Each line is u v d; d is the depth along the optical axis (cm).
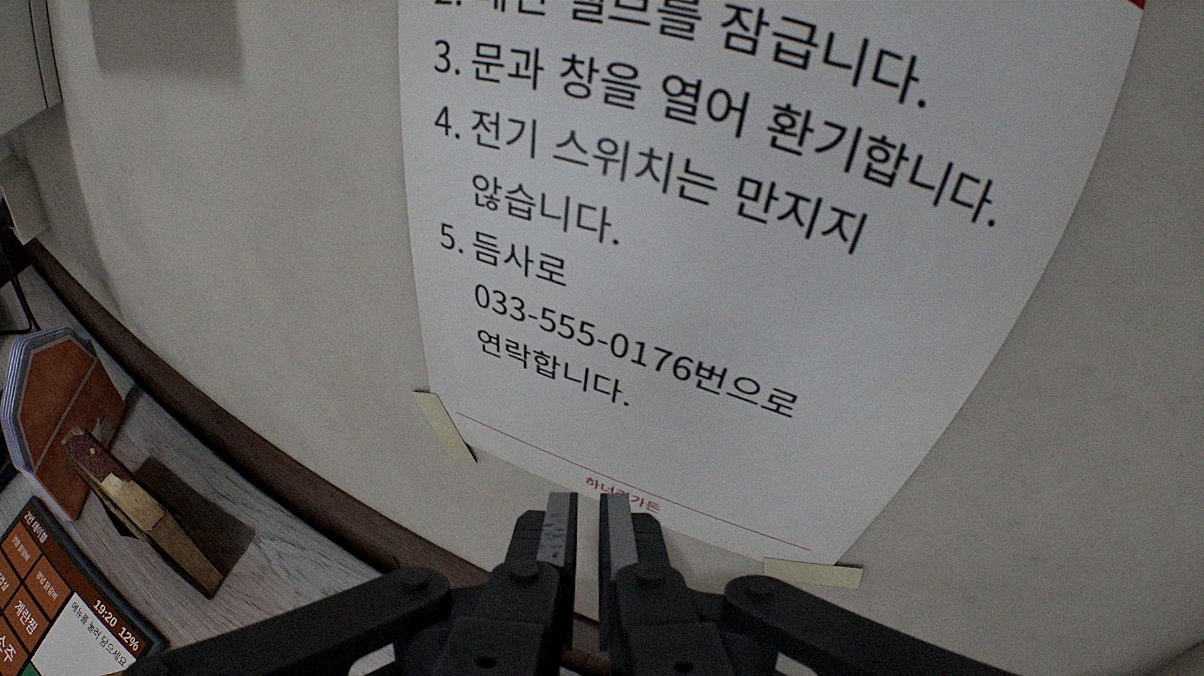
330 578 34.5
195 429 42.4
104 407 37.5
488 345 16.1
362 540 35.0
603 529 11.0
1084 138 6.7
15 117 18.2
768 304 11.6
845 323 11.1
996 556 13.1
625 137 10.7
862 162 9.1
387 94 12.4
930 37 7.2
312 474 30.2
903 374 11.1
